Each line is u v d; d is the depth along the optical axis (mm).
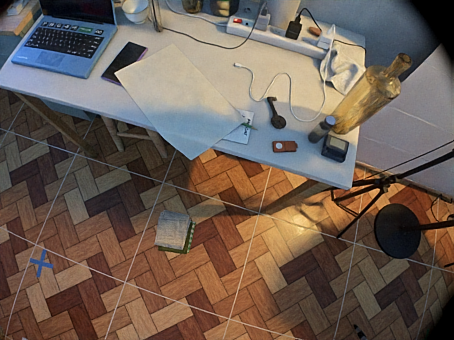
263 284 1231
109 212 1321
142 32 733
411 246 1263
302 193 823
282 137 637
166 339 1150
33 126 1462
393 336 1149
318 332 1165
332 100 673
